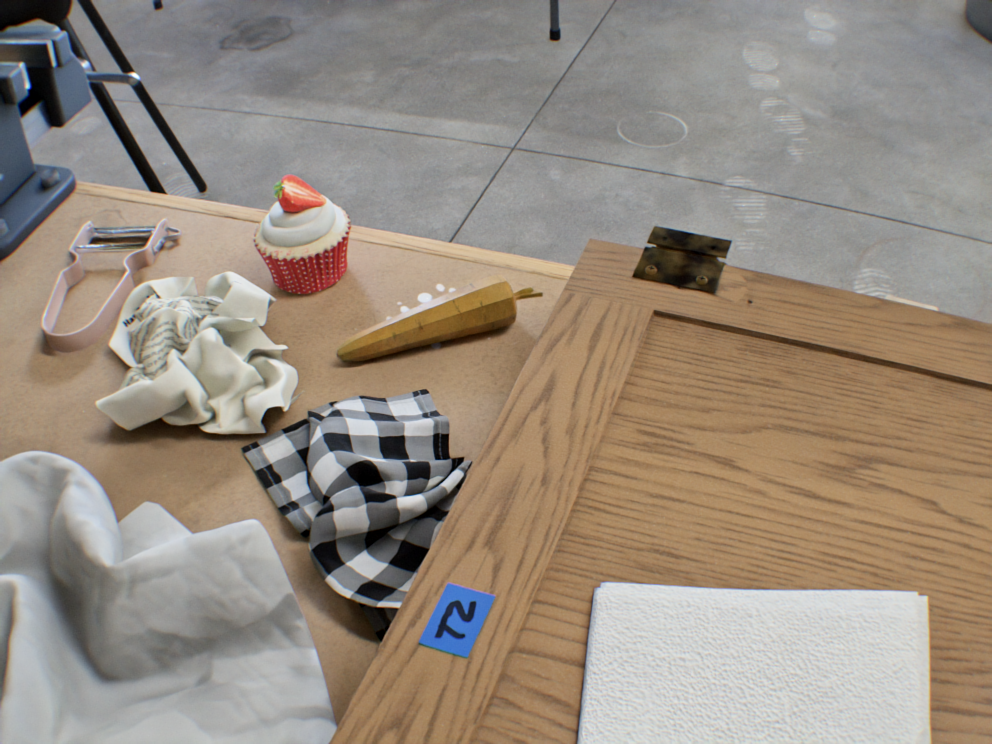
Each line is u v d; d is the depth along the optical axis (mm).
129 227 825
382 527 578
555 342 628
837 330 624
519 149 2563
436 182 2473
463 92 2778
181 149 2378
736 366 613
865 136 2564
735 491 548
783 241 2259
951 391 590
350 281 770
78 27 3358
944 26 3064
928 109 2668
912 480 544
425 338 702
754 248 2244
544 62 2882
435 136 2624
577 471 557
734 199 2376
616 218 2339
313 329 735
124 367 717
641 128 2608
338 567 567
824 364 611
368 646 552
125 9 3420
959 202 2353
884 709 440
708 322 635
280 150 2621
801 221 2309
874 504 535
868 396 591
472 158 2540
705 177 2443
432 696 466
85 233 818
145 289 736
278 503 622
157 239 805
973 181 2417
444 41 3007
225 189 2510
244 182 2526
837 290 651
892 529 522
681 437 577
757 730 442
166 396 640
